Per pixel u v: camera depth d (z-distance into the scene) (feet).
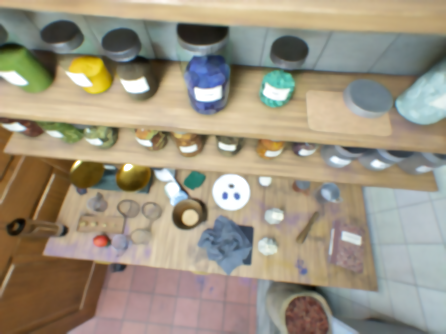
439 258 2.389
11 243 3.156
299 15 0.808
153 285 5.671
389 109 1.640
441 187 2.428
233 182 3.774
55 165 3.778
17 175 3.138
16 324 3.396
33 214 3.494
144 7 0.838
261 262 3.302
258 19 0.836
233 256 3.283
